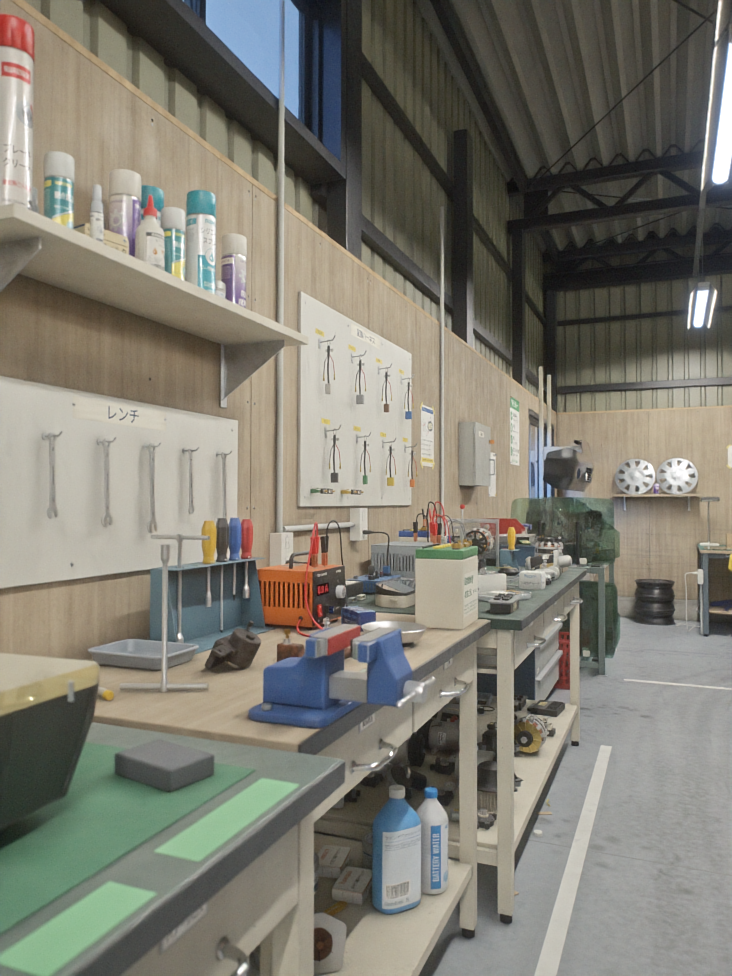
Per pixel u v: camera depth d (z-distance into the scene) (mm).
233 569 1846
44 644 1442
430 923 1731
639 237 7592
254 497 2173
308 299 2480
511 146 5640
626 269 7753
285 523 2346
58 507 1462
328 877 1939
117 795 825
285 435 2351
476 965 1897
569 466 6351
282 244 2299
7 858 679
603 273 7840
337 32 2782
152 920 595
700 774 3230
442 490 3902
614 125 5562
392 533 3245
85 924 576
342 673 1150
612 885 2294
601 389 7862
